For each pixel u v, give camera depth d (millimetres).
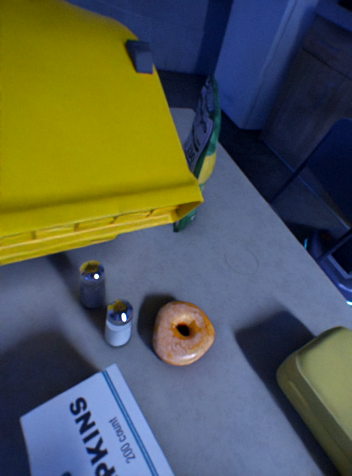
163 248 531
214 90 452
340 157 946
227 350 431
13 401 328
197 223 600
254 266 558
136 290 459
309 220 2020
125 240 521
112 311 335
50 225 212
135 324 422
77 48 259
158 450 248
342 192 927
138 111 274
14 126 222
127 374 375
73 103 246
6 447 305
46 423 241
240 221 639
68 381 354
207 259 540
